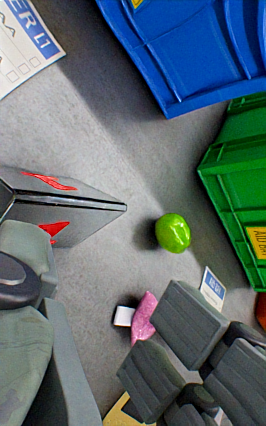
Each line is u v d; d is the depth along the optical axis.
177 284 0.090
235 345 0.064
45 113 0.225
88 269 0.256
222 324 0.071
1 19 0.191
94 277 0.262
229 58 0.258
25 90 0.208
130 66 0.316
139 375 0.085
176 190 0.387
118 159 0.294
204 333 0.074
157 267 0.343
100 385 0.259
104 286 0.271
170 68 0.303
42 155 0.222
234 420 0.055
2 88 0.188
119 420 0.248
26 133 0.211
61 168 0.237
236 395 0.057
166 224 0.309
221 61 0.266
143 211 0.325
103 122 0.279
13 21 0.197
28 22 0.206
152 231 0.338
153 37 0.275
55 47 0.226
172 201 0.377
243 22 0.225
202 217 0.448
